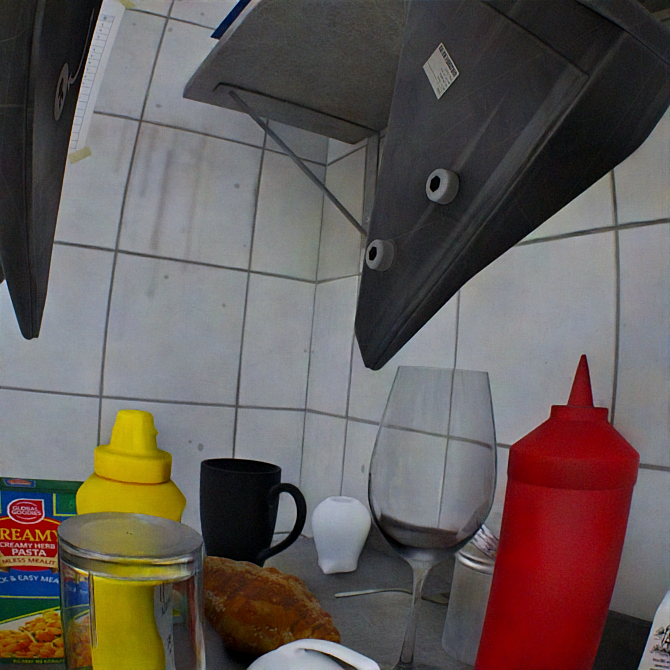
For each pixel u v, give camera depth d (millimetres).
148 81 729
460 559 376
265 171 830
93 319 696
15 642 265
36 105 54
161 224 746
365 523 559
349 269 793
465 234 85
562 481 253
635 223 406
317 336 853
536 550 257
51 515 291
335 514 554
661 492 357
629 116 69
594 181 79
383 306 105
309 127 763
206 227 781
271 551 502
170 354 752
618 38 58
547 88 70
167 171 749
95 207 696
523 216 83
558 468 255
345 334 784
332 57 562
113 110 703
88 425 688
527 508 266
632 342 401
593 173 77
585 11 63
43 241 77
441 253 90
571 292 462
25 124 54
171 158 752
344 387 772
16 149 56
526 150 74
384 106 676
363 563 594
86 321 691
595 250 441
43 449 653
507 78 78
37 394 652
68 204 675
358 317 114
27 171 60
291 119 739
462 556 376
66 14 56
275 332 837
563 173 77
